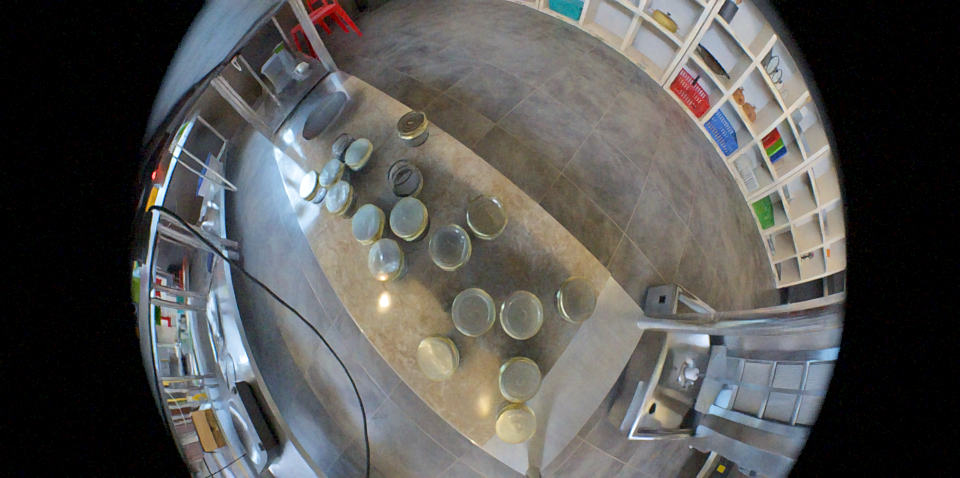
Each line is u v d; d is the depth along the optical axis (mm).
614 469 511
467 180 537
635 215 737
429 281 485
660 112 894
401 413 586
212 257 483
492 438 406
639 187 766
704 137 892
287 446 335
